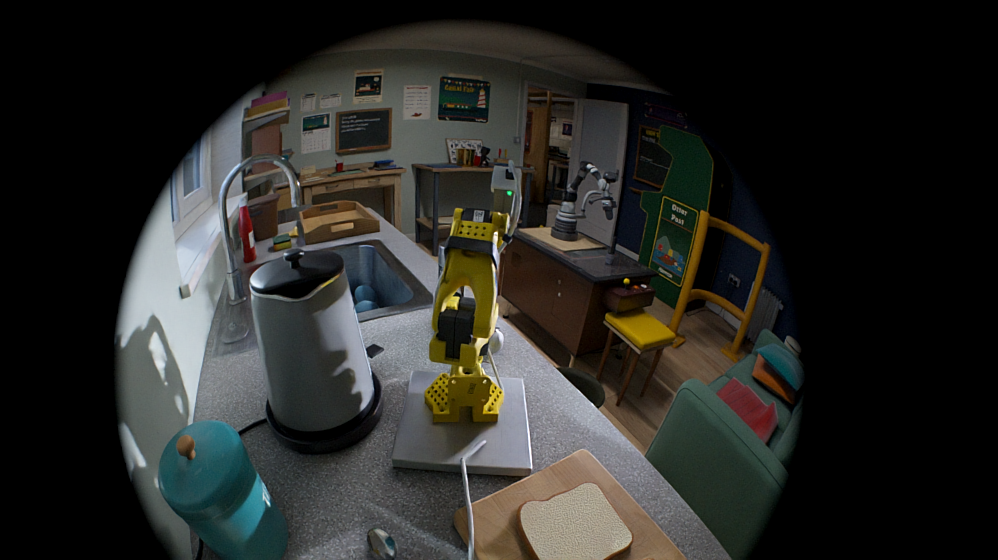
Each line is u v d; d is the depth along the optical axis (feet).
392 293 3.122
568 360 7.250
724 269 9.186
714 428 3.264
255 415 1.591
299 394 1.305
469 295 2.663
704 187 7.150
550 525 1.131
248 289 2.712
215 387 1.725
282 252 3.455
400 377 1.882
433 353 1.218
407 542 1.166
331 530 1.172
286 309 1.110
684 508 1.250
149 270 1.093
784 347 4.678
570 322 6.281
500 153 11.408
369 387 1.565
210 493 0.726
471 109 10.445
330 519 1.208
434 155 11.085
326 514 1.223
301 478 1.339
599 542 1.067
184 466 0.755
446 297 1.231
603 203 5.441
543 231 7.198
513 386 1.775
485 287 1.200
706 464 3.413
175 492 0.691
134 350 0.912
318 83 7.619
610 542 1.064
